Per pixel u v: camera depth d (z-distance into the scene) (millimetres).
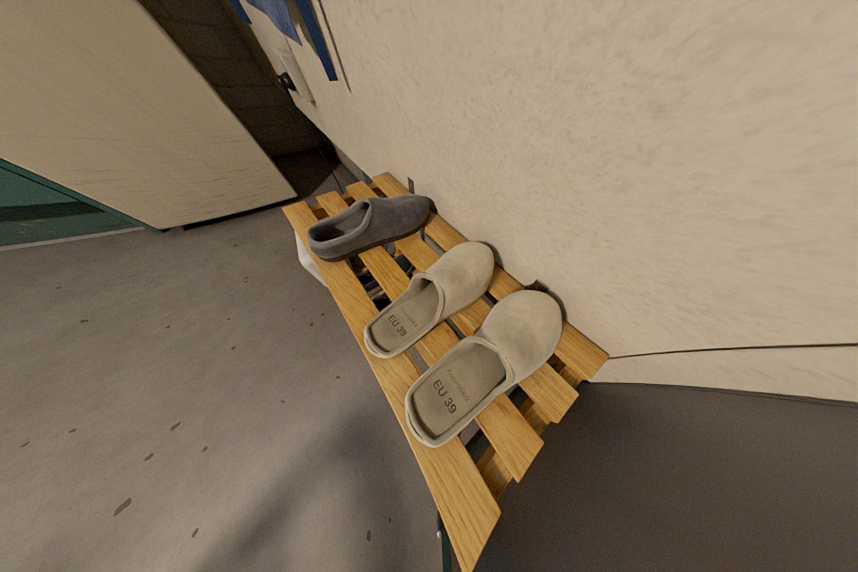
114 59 708
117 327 762
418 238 403
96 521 539
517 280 348
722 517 155
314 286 842
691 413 208
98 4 670
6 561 532
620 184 176
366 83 409
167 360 697
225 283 852
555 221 234
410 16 261
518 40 186
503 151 240
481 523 198
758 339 177
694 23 133
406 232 394
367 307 317
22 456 607
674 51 138
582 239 221
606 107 162
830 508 143
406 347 265
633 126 157
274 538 495
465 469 214
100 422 626
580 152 184
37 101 711
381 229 362
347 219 378
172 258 922
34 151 753
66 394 666
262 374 660
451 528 197
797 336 166
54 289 843
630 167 167
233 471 551
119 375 682
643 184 167
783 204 140
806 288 152
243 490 533
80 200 904
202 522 518
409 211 379
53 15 662
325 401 614
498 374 248
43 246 944
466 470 214
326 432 576
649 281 198
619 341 258
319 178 1297
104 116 749
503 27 191
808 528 141
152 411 629
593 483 212
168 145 819
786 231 144
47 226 922
